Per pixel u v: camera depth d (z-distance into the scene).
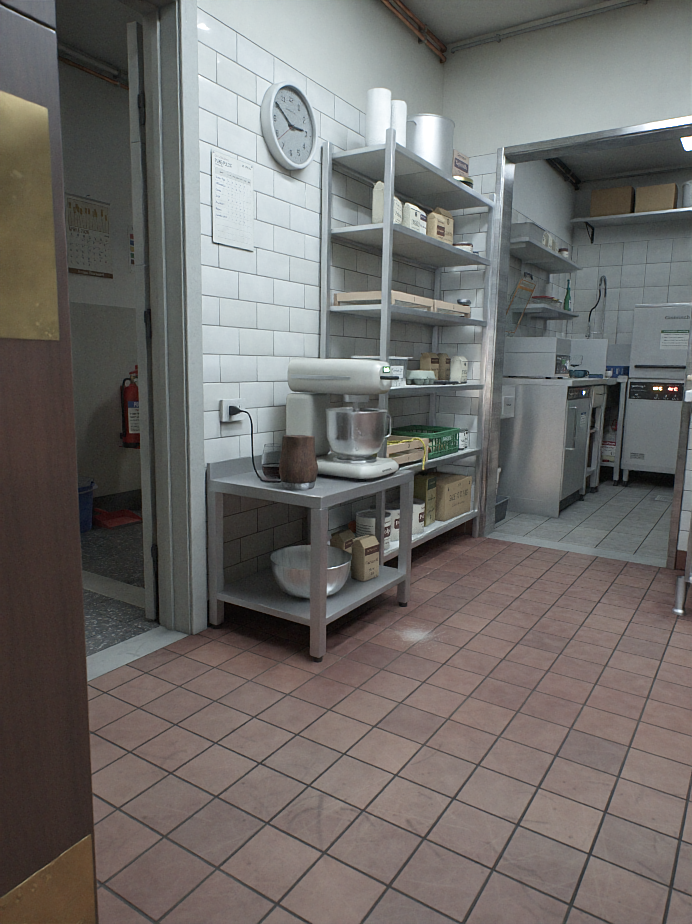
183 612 2.310
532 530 3.882
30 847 0.868
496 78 3.363
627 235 5.732
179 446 2.217
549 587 2.883
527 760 1.613
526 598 2.740
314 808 1.424
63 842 0.913
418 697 1.908
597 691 1.964
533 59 3.253
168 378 2.206
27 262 0.784
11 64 0.746
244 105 2.276
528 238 4.105
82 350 3.831
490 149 3.425
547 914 1.160
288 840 1.328
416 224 2.856
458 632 2.377
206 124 2.139
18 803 0.846
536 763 1.601
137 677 1.997
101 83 3.761
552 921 1.146
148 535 2.371
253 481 2.260
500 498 4.185
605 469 6.075
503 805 1.446
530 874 1.251
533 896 1.199
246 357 2.416
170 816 1.391
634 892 1.213
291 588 2.234
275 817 1.393
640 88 3.012
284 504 2.703
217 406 2.314
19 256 0.775
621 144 3.175
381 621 2.465
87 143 3.724
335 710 1.827
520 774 1.557
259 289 2.438
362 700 1.884
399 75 3.127
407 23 3.072
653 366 5.059
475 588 2.854
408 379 3.062
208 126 2.147
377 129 2.587
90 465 3.956
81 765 0.927
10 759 0.830
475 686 1.979
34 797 0.866
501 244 3.468
